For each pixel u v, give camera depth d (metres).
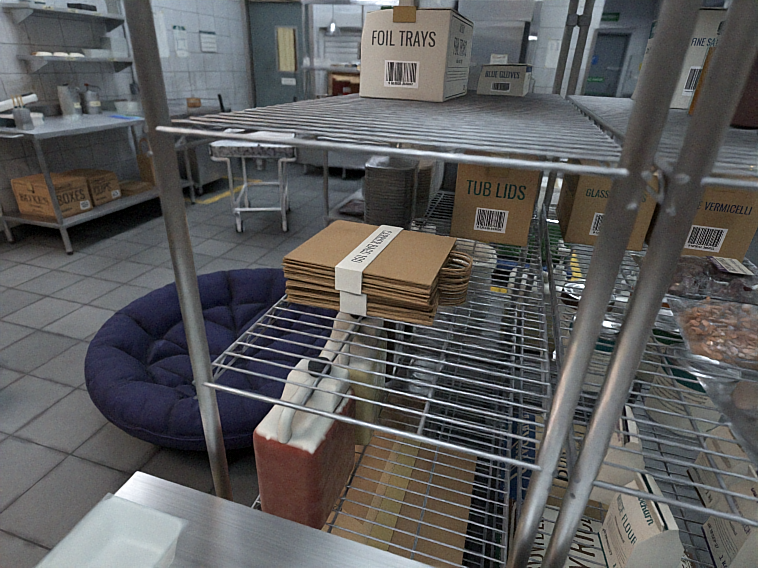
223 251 3.479
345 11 5.404
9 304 2.641
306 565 0.571
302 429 0.747
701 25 0.899
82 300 2.716
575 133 0.546
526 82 1.168
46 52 3.330
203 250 3.481
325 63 5.196
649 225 1.188
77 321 2.505
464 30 0.963
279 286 2.363
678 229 0.359
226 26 5.543
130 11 0.415
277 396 1.529
